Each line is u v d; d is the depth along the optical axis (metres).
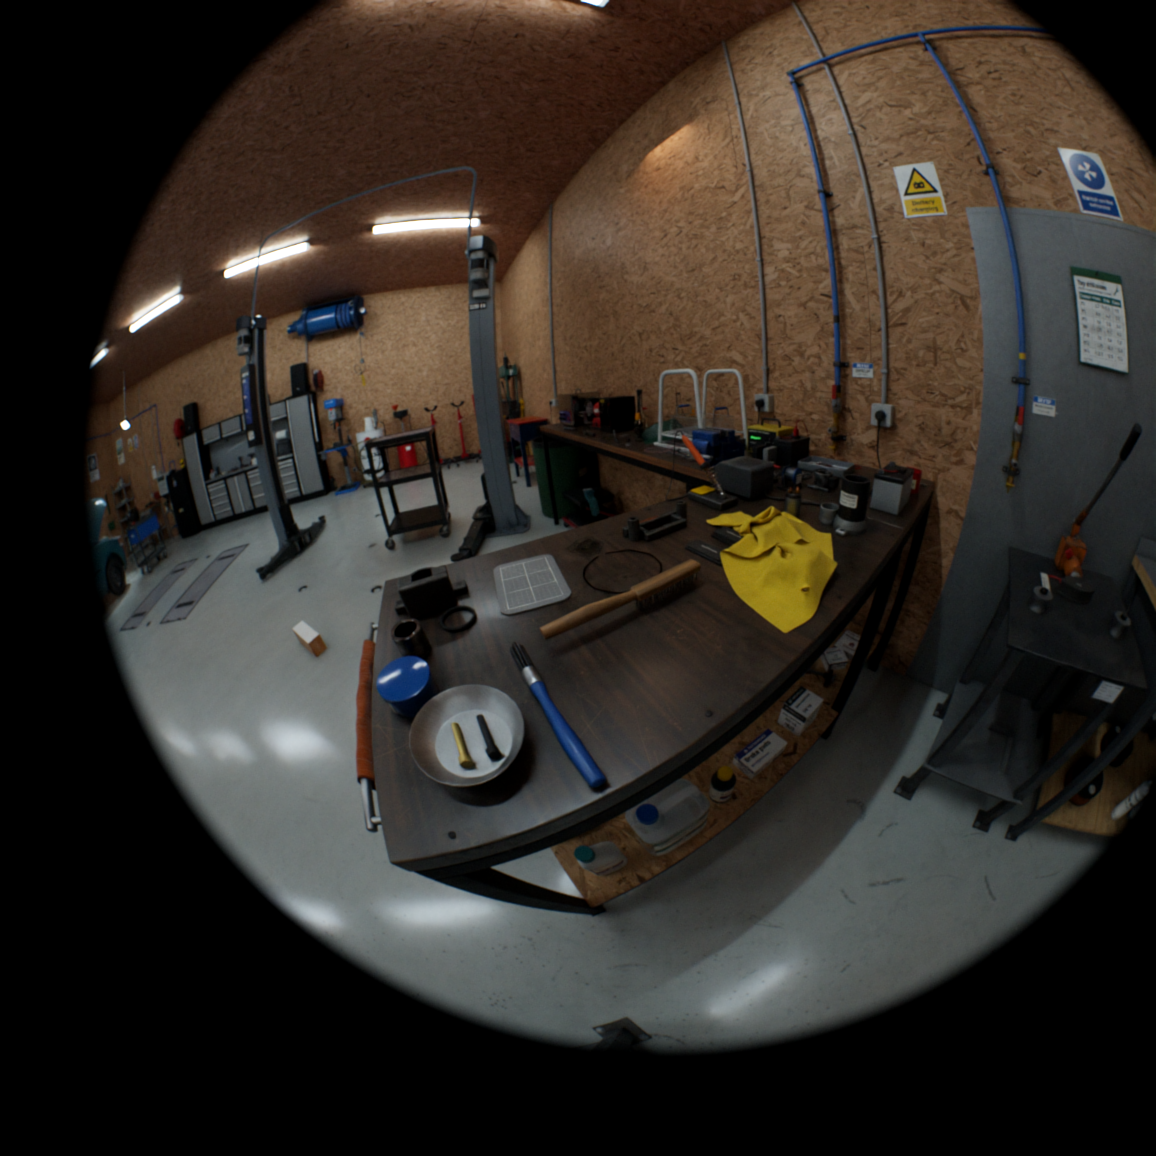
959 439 0.895
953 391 0.880
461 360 5.884
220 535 2.030
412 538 2.774
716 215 1.516
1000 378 0.718
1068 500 0.546
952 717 0.678
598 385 2.991
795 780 0.801
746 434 1.626
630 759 0.257
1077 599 0.374
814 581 0.492
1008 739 0.456
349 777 0.526
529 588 0.558
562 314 3.409
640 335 2.321
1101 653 0.200
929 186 0.666
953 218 0.656
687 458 1.459
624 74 1.244
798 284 1.286
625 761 0.255
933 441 0.982
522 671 0.351
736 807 0.624
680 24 0.749
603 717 0.310
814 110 0.840
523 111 1.473
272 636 1.023
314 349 3.779
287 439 3.682
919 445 1.032
